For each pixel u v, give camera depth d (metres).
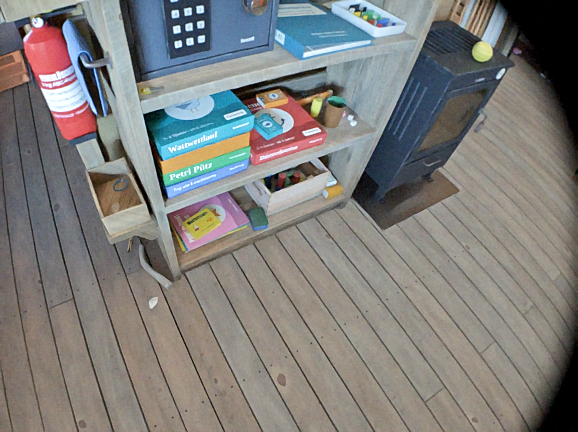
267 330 1.183
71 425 0.992
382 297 1.259
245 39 0.687
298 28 0.750
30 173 1.608
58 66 0.699
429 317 1.213
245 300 1.246
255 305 1.236
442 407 1.029
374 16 0.891
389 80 0.978
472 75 0.988
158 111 0.835
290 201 1.347
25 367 1.087
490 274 1.319
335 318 1.211
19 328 1.164
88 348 1.154
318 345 1.154
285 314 1.217
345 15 0.850
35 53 0.660
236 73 0.680
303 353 1.138
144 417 1.033
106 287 1.267
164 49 0.625
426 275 1.316
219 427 1.005
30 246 1.365
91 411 1.019
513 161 1.746
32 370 1.082
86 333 1.164
